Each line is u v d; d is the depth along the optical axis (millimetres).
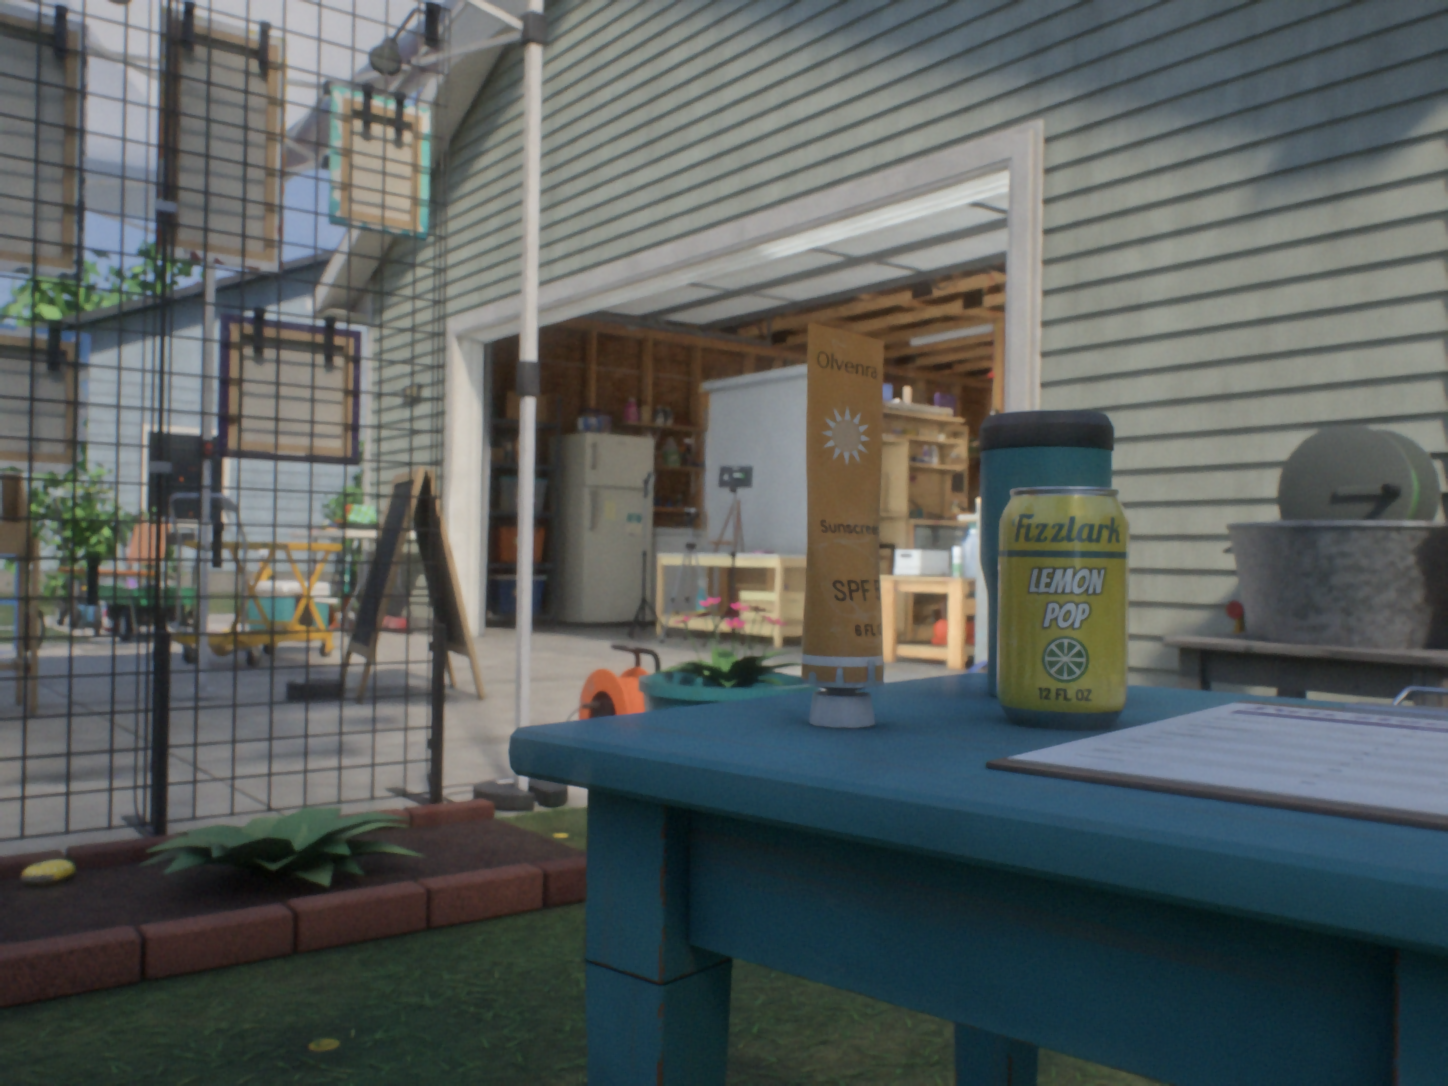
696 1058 575
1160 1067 424
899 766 495
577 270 7272
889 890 497
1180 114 4125
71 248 2388
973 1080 842
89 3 4112
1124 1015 433
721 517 9364
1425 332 3491
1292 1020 397
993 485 748
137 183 4914
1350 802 413
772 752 525
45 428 2376
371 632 4852
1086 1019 442
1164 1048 424
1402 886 336
